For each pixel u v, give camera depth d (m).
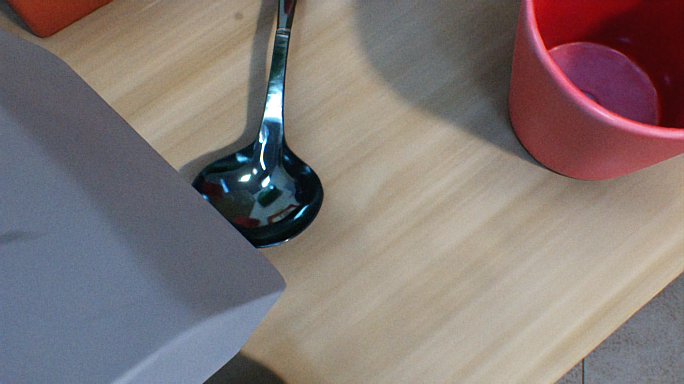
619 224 0.322
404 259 0.318
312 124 0.340
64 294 0.059
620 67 0.339
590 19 0.330
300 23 0.358
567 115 0.252
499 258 0.317
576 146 0.274
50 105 0.088
